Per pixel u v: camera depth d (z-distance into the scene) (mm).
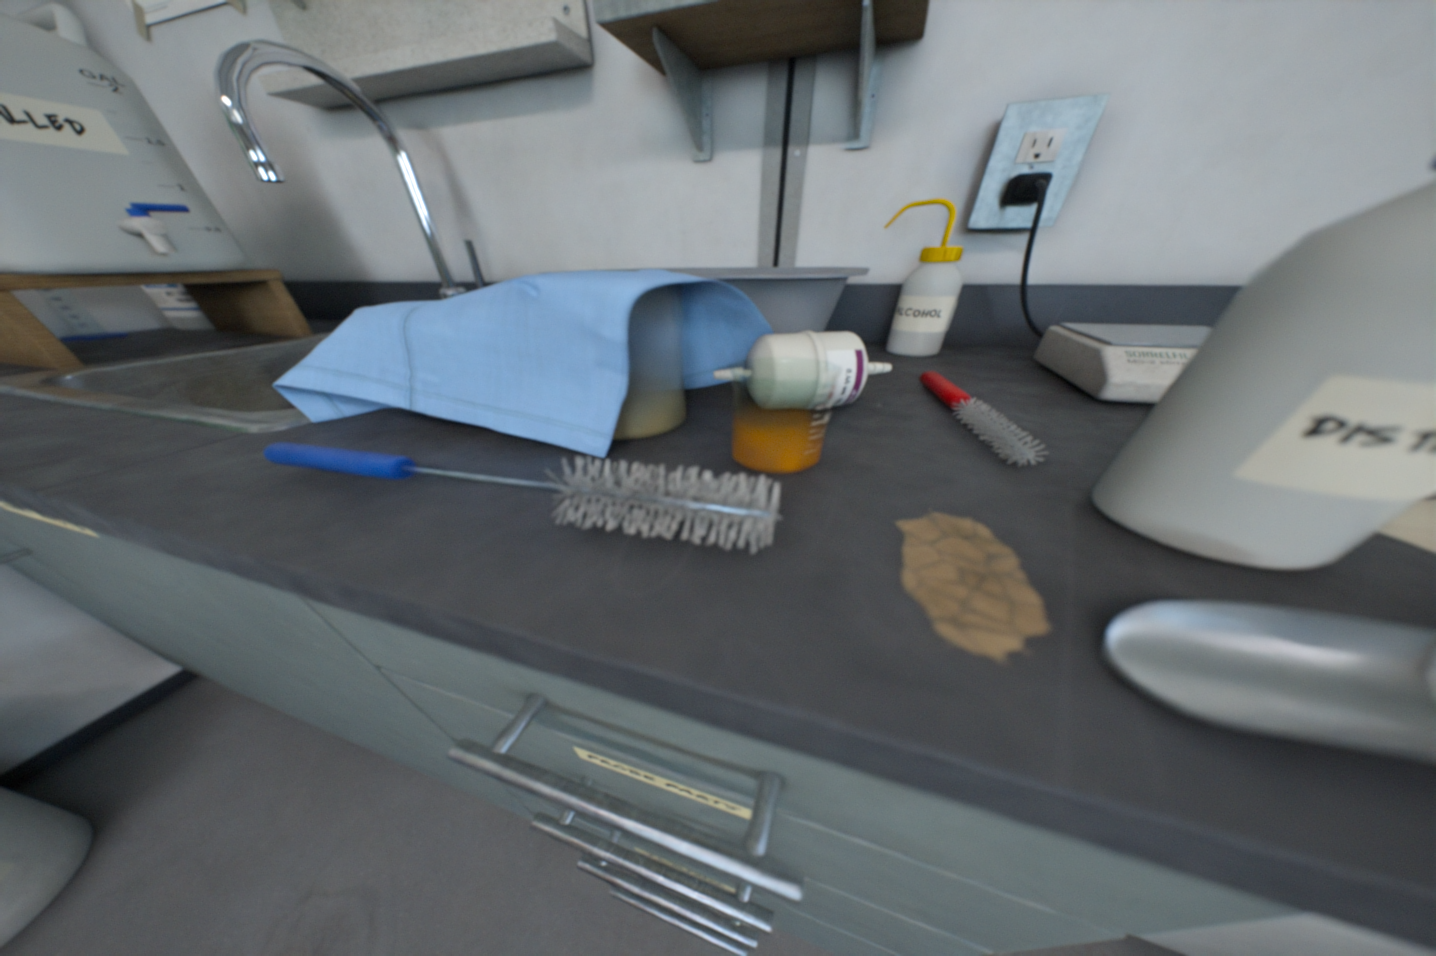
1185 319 471
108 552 364
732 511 176
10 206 421
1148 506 171
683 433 289
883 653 127
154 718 893
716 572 161
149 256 505
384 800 752
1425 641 111
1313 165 391
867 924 349
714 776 229
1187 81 383
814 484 222
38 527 393
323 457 218
